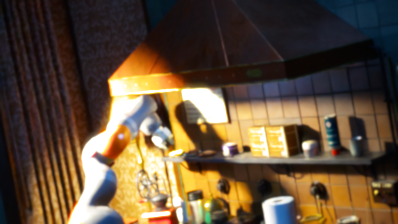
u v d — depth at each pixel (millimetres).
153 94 4746
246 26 3476
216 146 4409
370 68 3599
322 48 3417
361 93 3660
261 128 3993
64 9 5172
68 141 5008
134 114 4250
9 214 5013
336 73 3736
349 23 3654
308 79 3862
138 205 5051
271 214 3576
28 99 4899
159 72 3835
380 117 3613
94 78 5132
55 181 4982
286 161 3855
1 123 4893
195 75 3653
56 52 5000
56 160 5032
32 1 4900
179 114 4577
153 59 3895
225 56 3519
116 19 4851
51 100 4951
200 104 4422
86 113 5235
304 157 3808
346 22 3659
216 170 4448
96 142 4018
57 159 5024
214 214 4170
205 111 4404
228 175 4386
